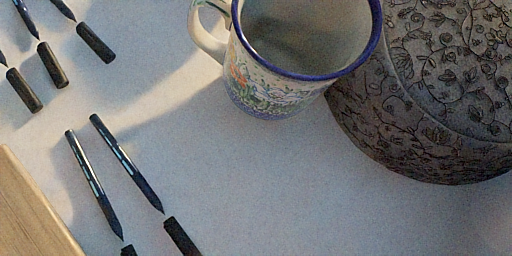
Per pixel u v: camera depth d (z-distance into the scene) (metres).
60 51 0.467
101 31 0.473
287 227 0.419
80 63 0.464
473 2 0.382
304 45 0.433
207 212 0.423
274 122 0.445
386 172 0.431
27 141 0.443
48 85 0.458
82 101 0.453
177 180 0.431
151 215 0.423
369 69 0.387
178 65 0.462
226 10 0.366
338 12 0.378
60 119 0.448
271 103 0.387
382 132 0.400
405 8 0.386
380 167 0.432
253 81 0.369
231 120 0.446
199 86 0.456
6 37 0.472
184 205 0.425
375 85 0.384
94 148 0.440
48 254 0.326
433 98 0.371
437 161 0.392
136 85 0.457
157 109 0.450
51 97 0.454
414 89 0.374
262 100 0.387
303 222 0.420
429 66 0.374
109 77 0.459
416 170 0.414
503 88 0.370
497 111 0.369
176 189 0.429
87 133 0.444
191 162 0.436
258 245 0.415
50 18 0.477
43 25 0.475
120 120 0.447
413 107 0.374
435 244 0.413
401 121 0.379
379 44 0.384
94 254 0.414
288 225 0.419
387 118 0.385
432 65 0.374
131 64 0.463
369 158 0.435
